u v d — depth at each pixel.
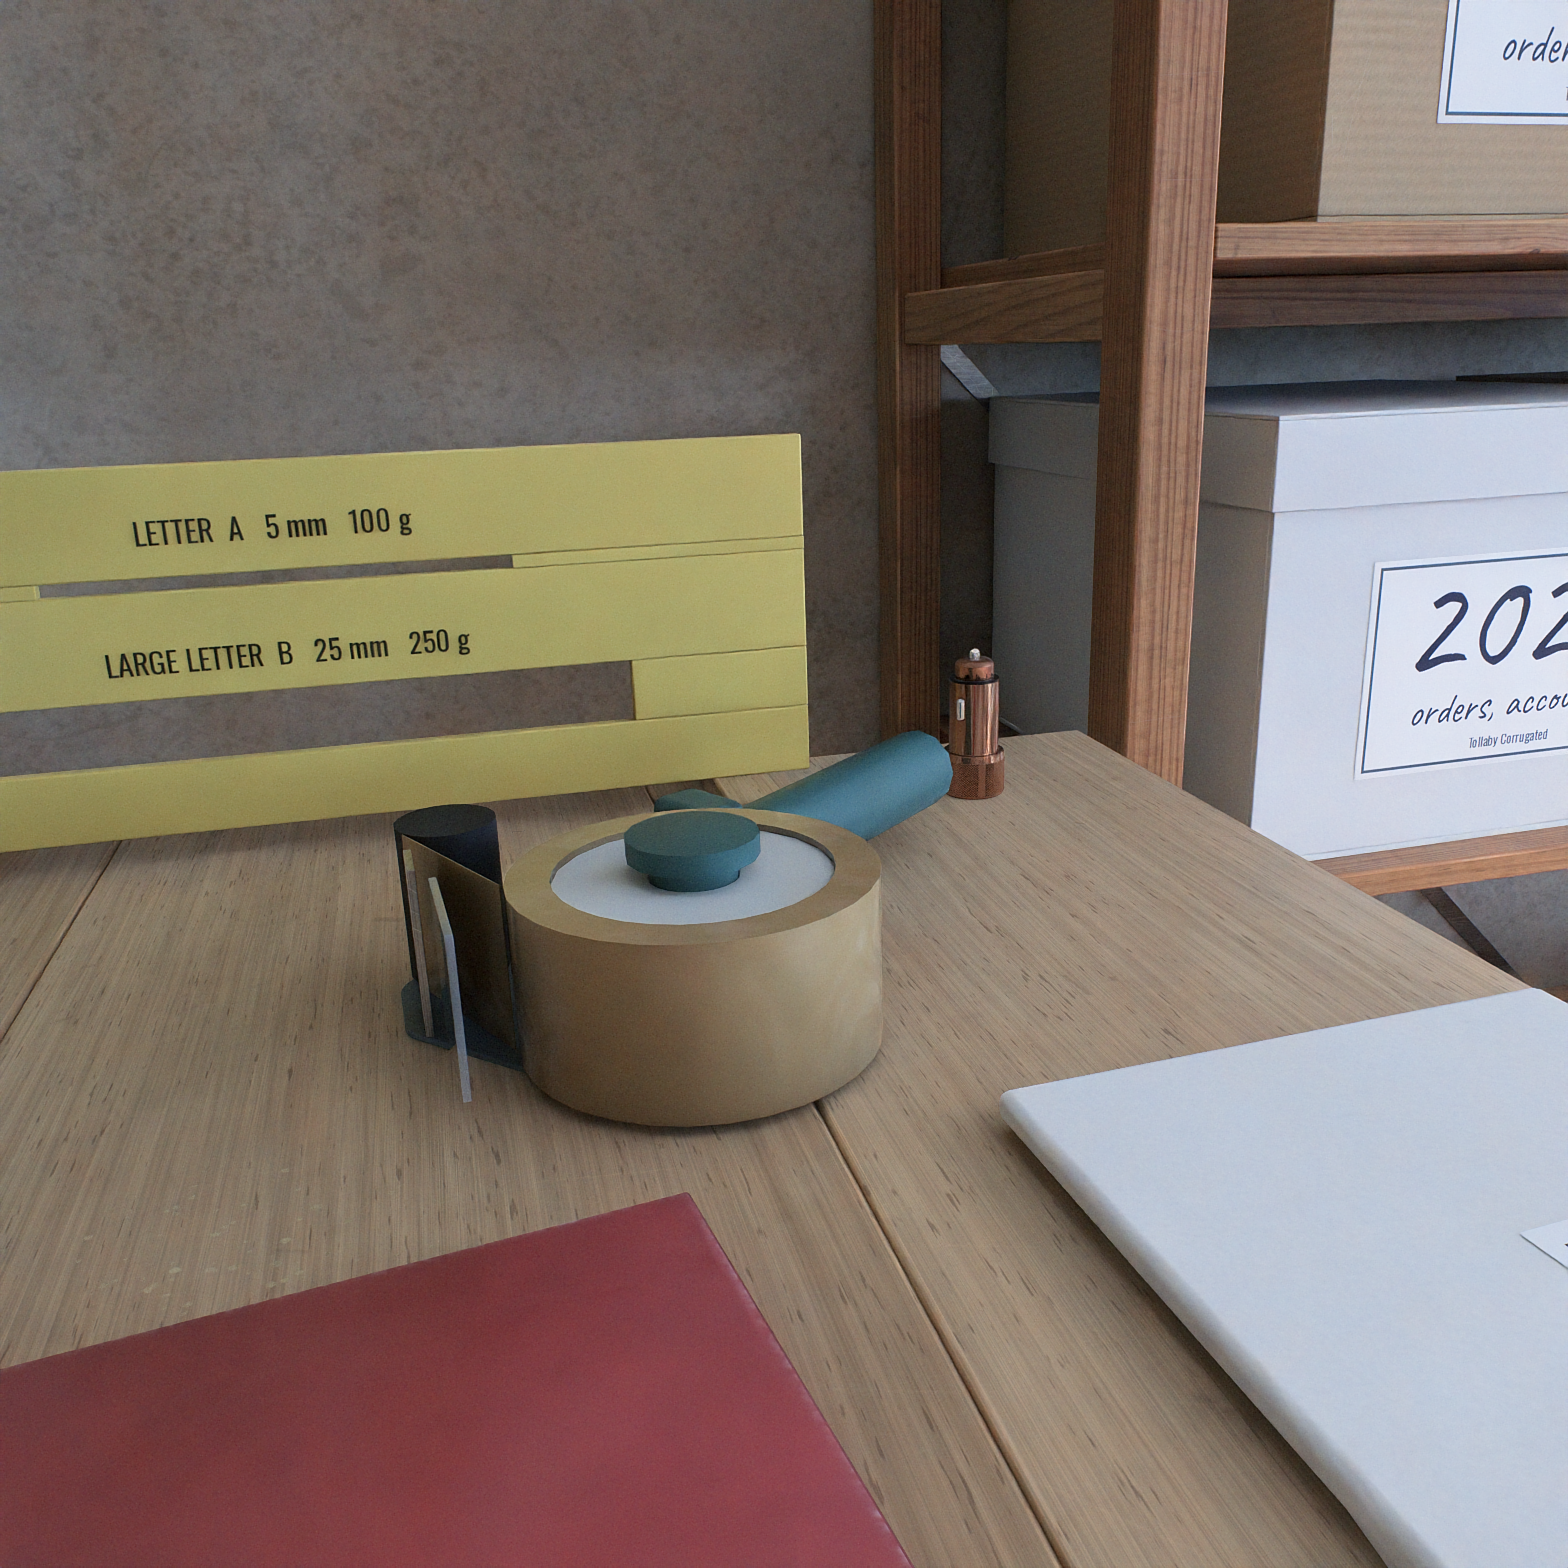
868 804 0.482
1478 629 0.762
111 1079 0.377
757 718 0.578
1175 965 0.425
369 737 1.004
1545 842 0.794
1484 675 0.772
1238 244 0.638
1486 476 0.731
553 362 0.961
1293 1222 0.282
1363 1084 0.333
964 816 0.563
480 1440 0.229
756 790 0.565
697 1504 0.215
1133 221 0.636
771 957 0.330
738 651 0.569
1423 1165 0.300
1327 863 0.774
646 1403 0.236
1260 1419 0.247
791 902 0.351
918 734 0.528
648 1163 0.331
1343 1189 0.293
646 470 0.538
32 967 0.449
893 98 0.921
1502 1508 0.213
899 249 0.949
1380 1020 0.363
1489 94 0.671
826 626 1.066
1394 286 0.865
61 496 0.490
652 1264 0.272
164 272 0.887
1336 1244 0.275
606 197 0.939
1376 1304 0.258
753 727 0.579
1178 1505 0.230
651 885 0.365
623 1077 0.337
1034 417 0.953
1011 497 1.012
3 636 0.499
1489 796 0.798
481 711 1.019
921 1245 0.297
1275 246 0.643
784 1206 0.312
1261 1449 0.240
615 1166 0.330
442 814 0.420
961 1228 0.303
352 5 0.870
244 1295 0.288
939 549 1.019
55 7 0.833
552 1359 0.247
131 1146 0.345
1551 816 0.814
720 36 0.928
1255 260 0.649
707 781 0.595
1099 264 0.744
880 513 1.039
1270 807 0.760
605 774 0.569
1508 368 1.147
